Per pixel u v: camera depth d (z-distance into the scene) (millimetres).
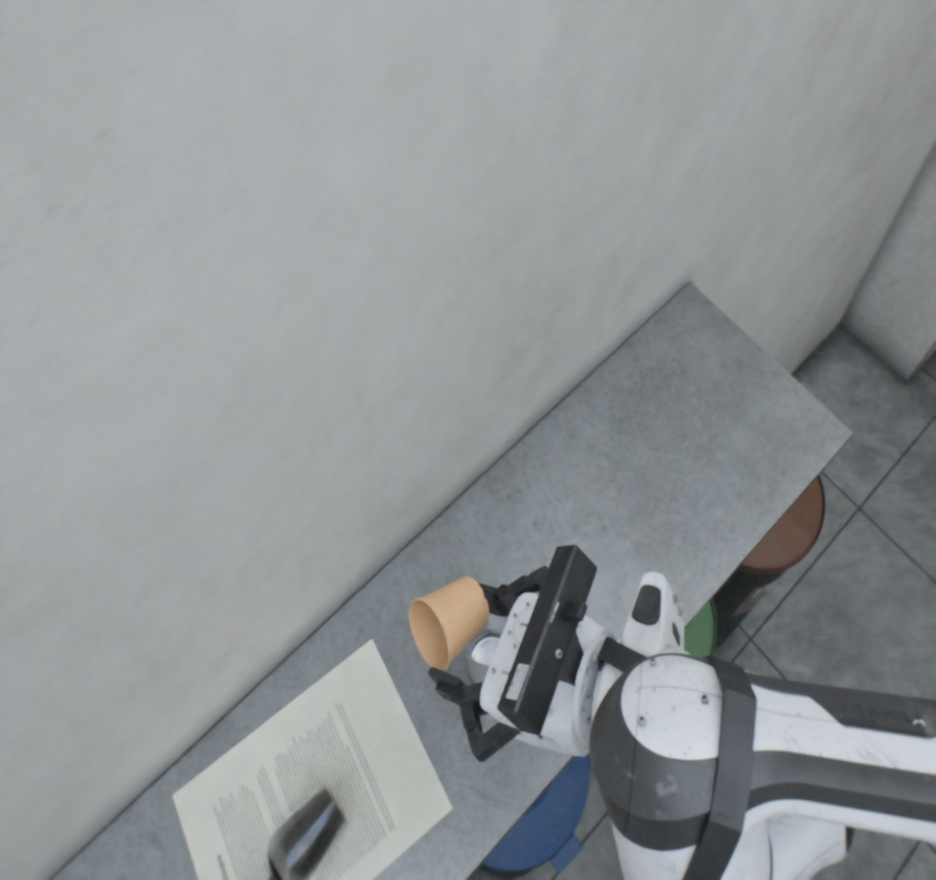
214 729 918
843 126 1308
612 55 709
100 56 390
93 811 836
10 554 539
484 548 1011
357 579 975
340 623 973
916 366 2252
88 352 488
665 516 1020
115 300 480
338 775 887
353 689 933
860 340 2380
